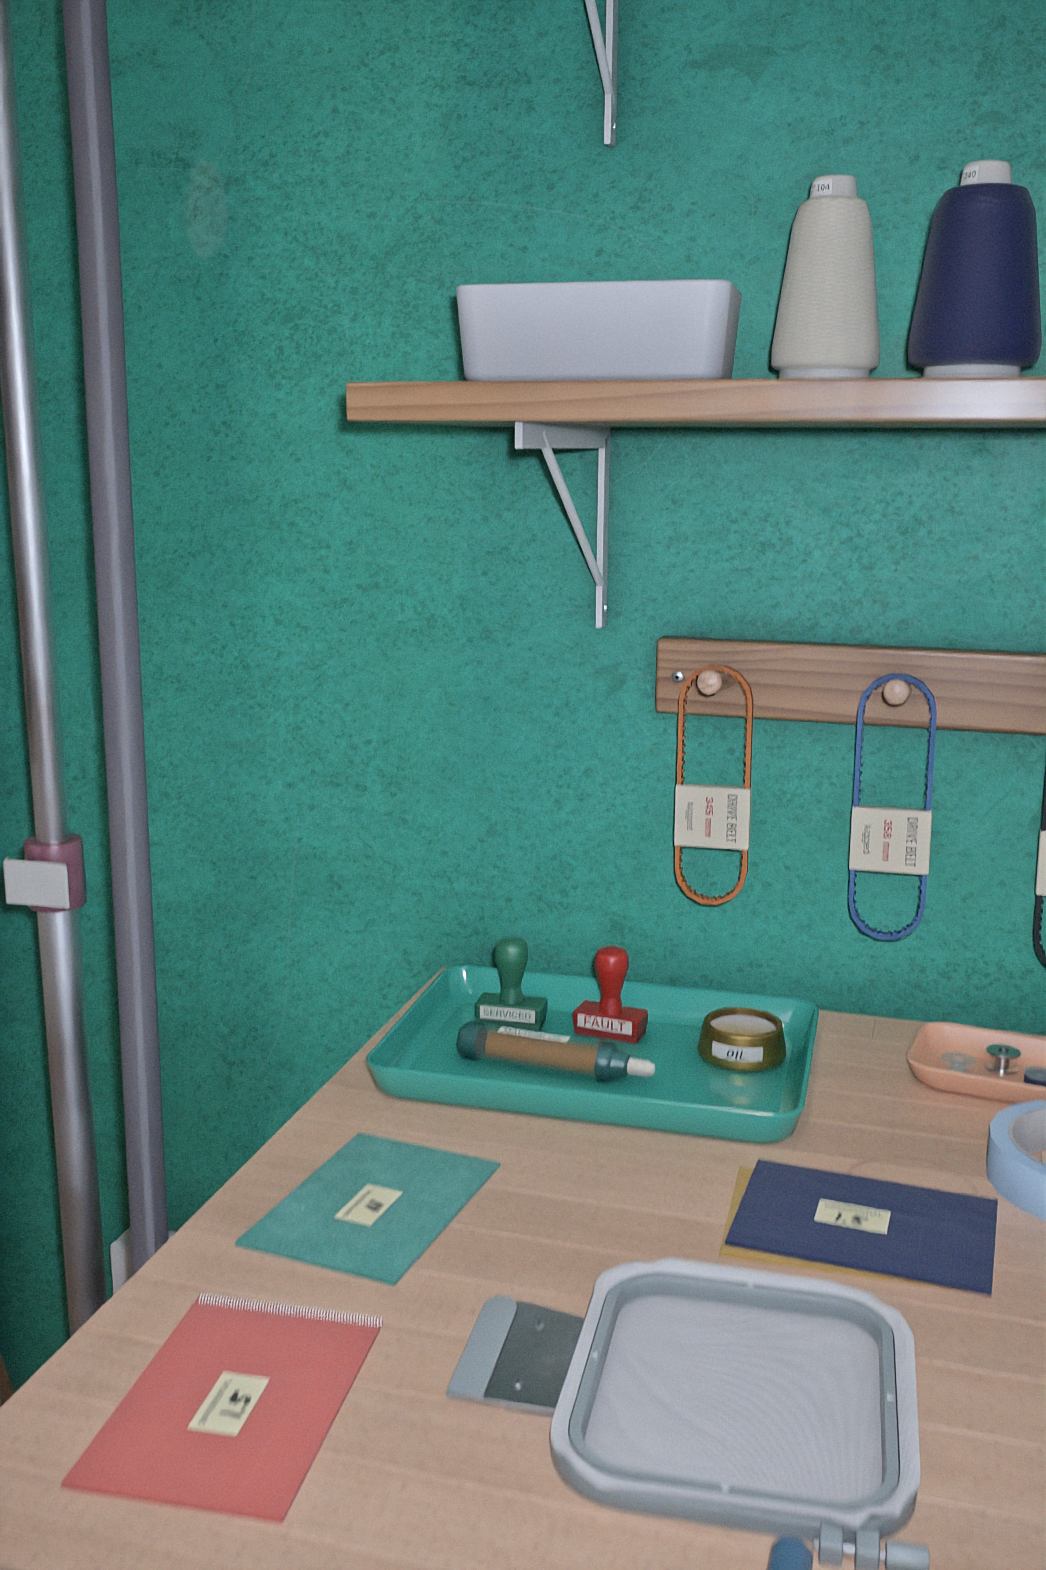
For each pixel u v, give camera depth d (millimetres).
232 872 1092
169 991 1134
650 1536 494
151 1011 856
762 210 878
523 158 912
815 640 926
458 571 986
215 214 980
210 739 1072
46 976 945
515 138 911
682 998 930
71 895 930
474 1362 575
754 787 960
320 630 1026
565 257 918
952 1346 600
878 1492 502
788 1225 683
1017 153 831
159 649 1068
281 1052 1116
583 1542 491
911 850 886
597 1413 555
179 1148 1165
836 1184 721
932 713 868
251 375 998
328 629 1024
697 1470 525
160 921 1121
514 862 1023
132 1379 576
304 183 957
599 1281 626
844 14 841
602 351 760
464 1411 558
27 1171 1217
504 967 905
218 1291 636
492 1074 847
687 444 922
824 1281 625
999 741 907
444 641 1001
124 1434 540
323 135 946
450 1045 888
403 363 965
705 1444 538
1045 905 922
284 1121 1129
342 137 943
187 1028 1136
